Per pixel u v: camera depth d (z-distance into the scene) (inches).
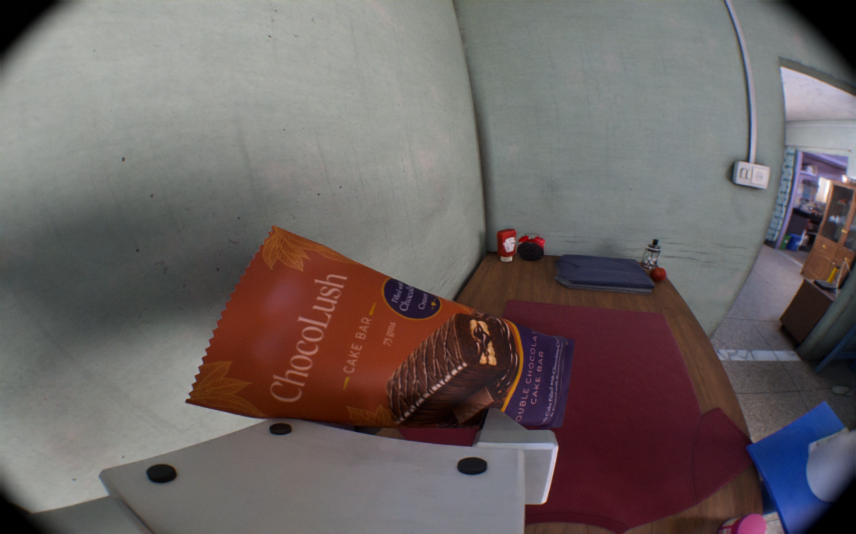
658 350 19.68
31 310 2.73
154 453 5.31
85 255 4.33
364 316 3.26
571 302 30.32
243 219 9.54
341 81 12.07
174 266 7.20
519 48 27.00
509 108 34.59
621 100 26.55
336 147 13.40
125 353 5.47
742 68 12.06
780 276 62.73
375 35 12.89
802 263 66.08
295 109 10.18
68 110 2.36
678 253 35.98
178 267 7.34
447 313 4.00
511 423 3.03
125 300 5.62
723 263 32.22
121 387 5.08
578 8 18.10
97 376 4.39
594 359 20.77
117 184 4.82
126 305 5.65
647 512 6.69
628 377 17.81
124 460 4.09
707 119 21.43
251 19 5.60
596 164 34.71
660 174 30.73
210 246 8.42
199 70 5.43
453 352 3.88
